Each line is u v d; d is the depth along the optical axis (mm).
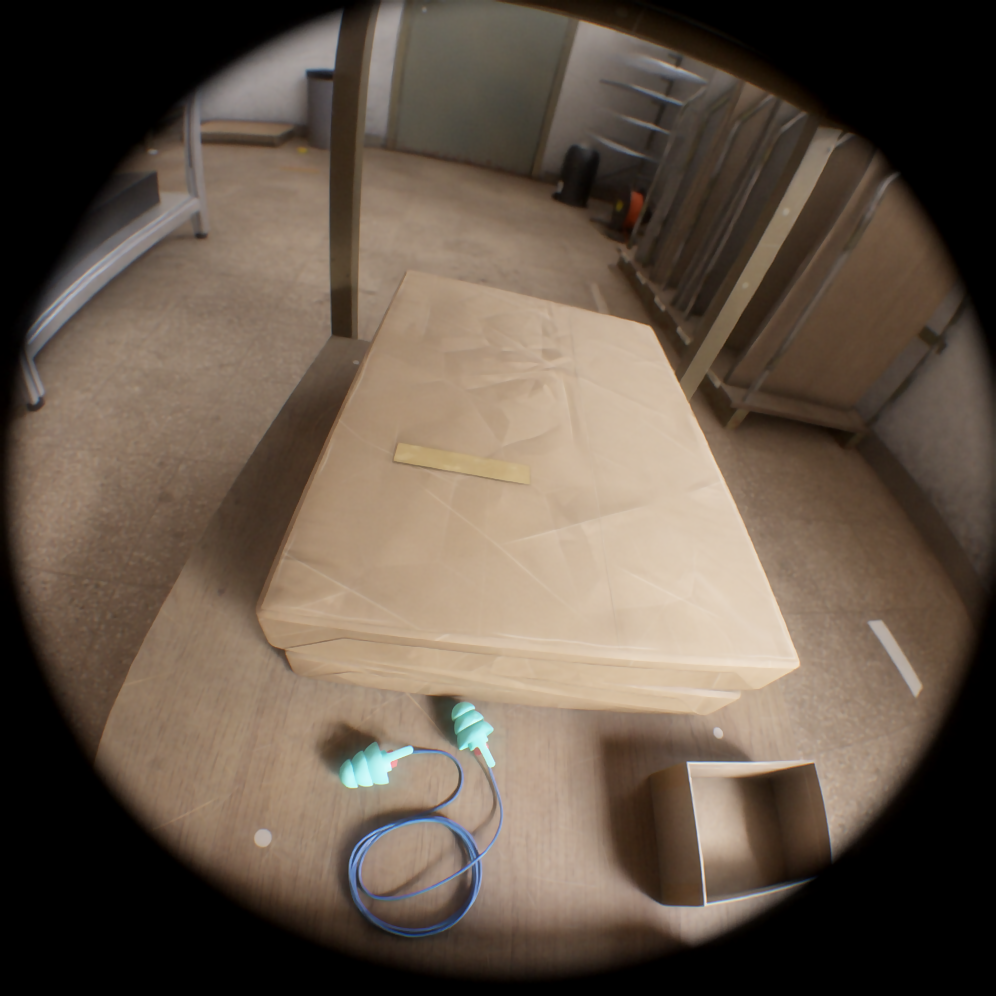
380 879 264
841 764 603
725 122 1233
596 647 262
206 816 260
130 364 849
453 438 362
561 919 267
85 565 553
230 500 441
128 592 549
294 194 1787
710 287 1447
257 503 447
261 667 341
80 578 539
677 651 272
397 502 303
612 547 320
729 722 398
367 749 302
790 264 1150
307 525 274
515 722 360
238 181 1801
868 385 1212
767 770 338
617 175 3062
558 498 342
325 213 1681
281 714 322
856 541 1001
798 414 1187
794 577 866
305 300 1169
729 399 1150
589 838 309
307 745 312
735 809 340
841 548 968
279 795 284
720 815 335
